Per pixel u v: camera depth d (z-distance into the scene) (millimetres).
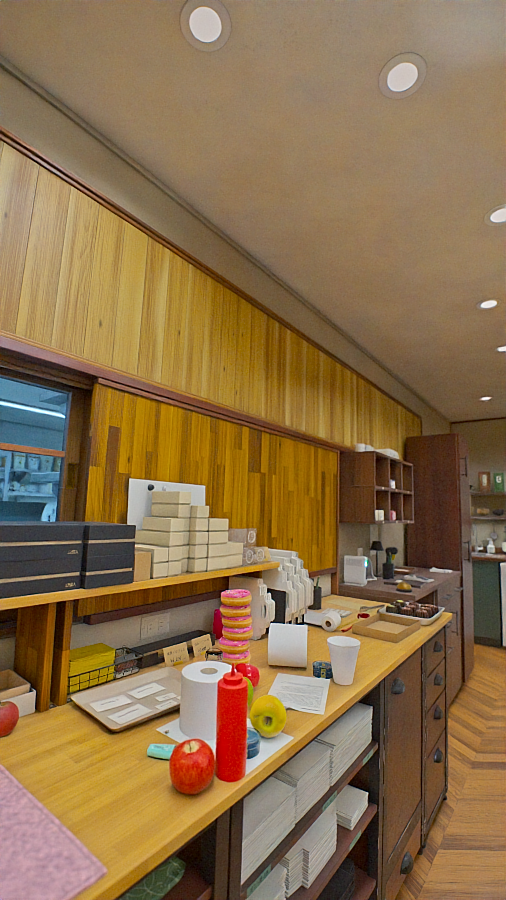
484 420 4883
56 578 879
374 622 1730
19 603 807
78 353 1174
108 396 1220
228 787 666
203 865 659
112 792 641
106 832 556
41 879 469
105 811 597
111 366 1261
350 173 1403
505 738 2340
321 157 1342
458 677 2865
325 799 959
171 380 1453
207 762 650
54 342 1118
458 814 1717
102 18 946
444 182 1421
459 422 5055
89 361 1183
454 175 1387
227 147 1316
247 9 924
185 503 1230
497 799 1811
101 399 1201
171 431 1411
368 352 3001
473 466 4905
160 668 1169
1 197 1021
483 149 1276
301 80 1090
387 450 2776
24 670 947
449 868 1434
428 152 1301
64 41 998
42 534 861
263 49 1013
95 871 486
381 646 1426
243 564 1442
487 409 4457
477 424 4936
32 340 1055
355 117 1193
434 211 1565
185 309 1529
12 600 797
